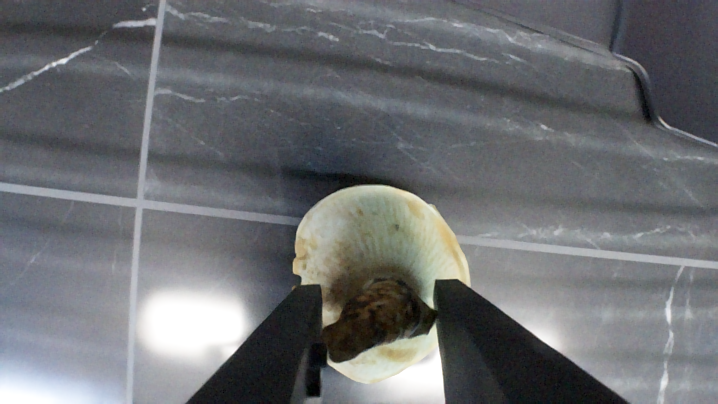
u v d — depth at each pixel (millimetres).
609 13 177
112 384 182
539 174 190
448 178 187
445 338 142
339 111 182
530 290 194
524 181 190
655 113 184
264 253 183
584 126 190
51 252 176
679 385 204
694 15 184
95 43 172
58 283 178
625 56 183
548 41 186
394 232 170
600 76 189
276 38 177
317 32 179
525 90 187
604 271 196
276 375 93
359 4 179
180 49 175
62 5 169
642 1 181
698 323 202
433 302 163
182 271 181
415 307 146
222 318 184
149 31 173
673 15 183
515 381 87
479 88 185
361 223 169
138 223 179
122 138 176
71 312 179
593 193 193
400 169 185
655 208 196
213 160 179
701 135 186
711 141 186
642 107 192
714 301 202
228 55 177
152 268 180
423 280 167
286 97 180
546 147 189
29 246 175
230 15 175
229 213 181
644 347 201
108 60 173
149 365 183
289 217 183
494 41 184
